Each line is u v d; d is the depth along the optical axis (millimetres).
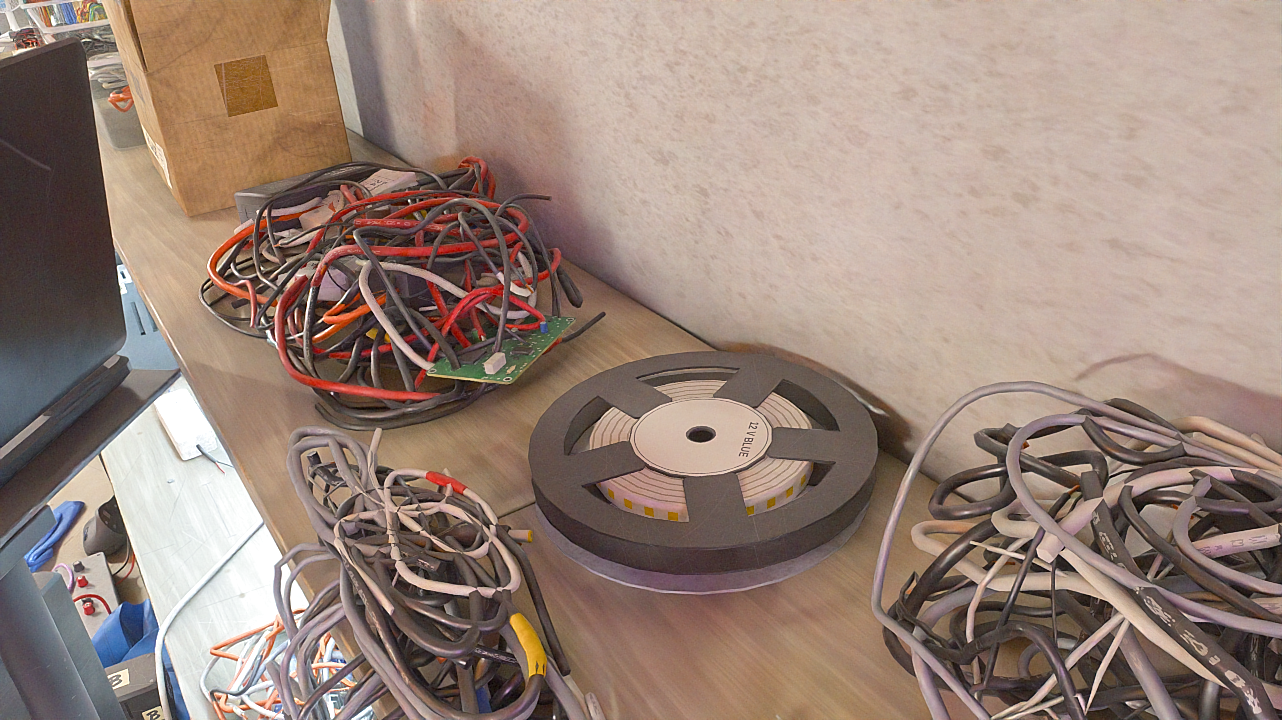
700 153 618
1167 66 357
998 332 463
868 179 503
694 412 540
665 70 621
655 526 458
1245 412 373
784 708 401
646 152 670
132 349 1355
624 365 591
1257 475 306
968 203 454
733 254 623
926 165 468
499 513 526
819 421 551
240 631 939
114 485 1167
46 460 646
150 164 1137
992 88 423
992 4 410
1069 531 291
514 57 789
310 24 956
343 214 743
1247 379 369
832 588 460
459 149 946
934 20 437
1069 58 388
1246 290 358
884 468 538
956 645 415
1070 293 423
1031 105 410
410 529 426
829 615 445
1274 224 343
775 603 454
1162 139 367
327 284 709
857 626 438
